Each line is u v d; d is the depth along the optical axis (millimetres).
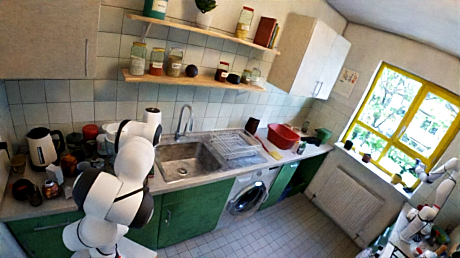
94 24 735
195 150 1747
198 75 1494
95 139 1214
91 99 1175
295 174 2968
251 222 2237
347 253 2117
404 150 1876
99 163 1076
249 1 1385
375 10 1419
